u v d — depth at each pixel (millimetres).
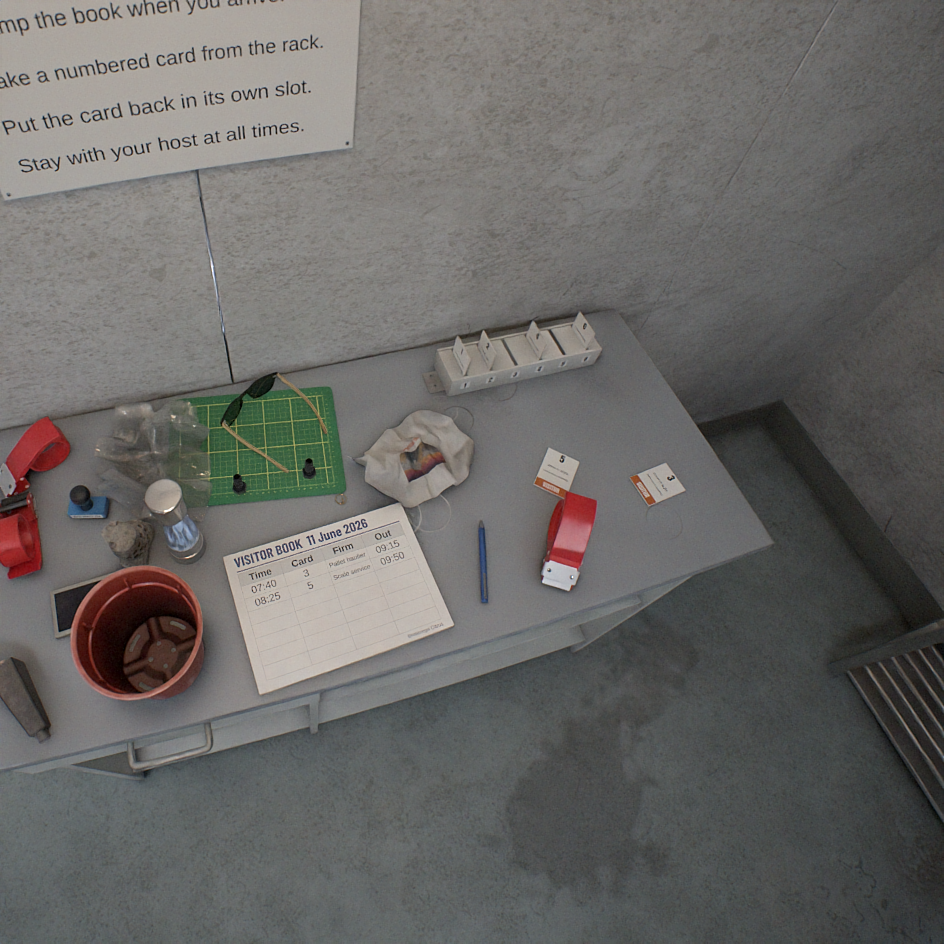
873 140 1105
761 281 1415
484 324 1247
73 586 909
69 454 1059
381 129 821
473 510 1017
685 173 1044
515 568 958
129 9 613
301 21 671
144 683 838
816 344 1818
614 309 1305
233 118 745
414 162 880
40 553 940
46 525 978
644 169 1010
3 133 677
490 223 1020
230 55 681
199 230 875
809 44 881
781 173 1112
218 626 893
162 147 749
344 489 1032
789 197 1179
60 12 596
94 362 1030
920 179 1253
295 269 987
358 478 1049
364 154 847
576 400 1157
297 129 781
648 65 843
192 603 778
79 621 741
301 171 842
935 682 1635
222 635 885
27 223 786
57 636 864
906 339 1663
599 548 979
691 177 1056
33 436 986
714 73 883
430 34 729
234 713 826
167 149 753
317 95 750
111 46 637
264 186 845
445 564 960
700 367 1704
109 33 626
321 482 1039
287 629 883
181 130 738
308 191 872
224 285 973
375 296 1091
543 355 1160
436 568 956
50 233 808
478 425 1119
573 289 1233
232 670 856
